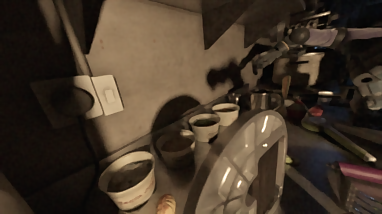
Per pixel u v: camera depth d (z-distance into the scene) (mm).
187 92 503
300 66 792
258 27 725
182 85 478
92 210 274
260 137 153
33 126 231
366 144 345
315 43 592
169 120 458
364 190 240
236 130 112
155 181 323
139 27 337
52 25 229
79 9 180
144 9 339
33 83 201
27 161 232
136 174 285
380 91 125
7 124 210
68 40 238
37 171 242
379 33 502
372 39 136
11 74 206
